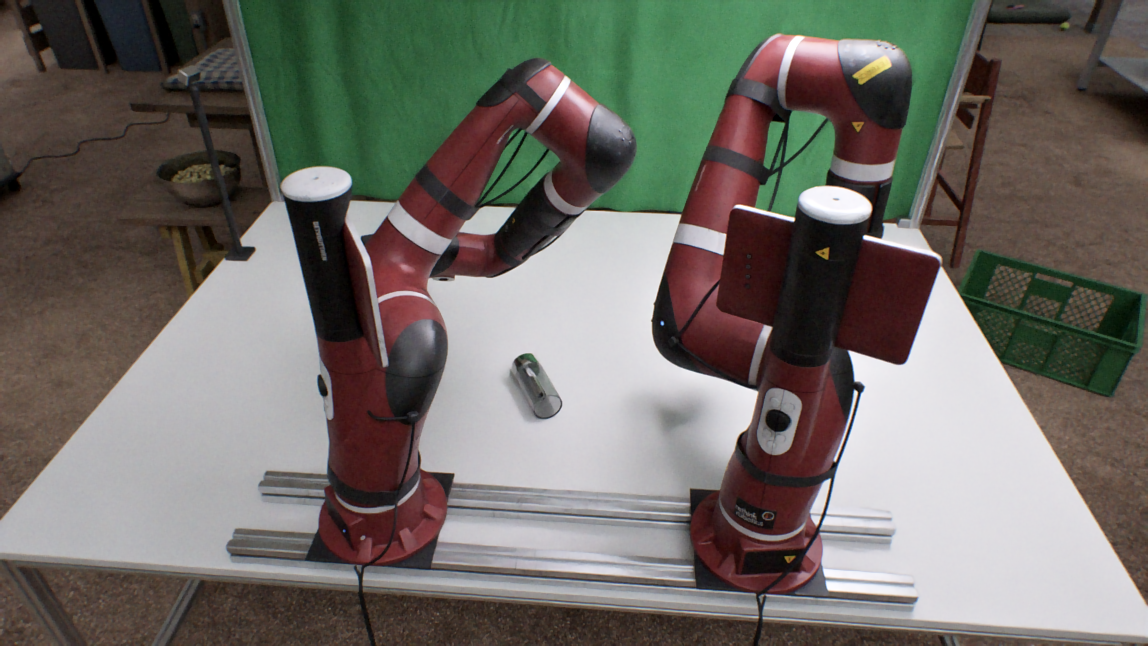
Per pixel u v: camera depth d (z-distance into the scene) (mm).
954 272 3506
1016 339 2902
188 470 1413
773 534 1126
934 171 2066
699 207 1133
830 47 1069
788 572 1121
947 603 1195
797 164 2129
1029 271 3120
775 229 952
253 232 2137
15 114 5035
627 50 1984
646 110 2075
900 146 2080
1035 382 2877
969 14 1886
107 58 5839
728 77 2016
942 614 1179
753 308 1028
